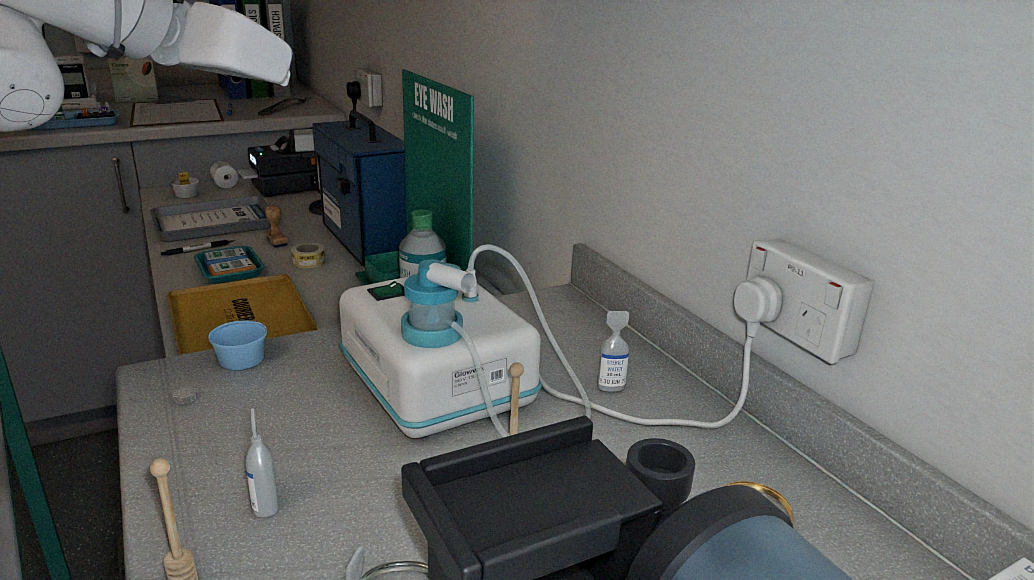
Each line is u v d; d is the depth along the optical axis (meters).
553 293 1.028
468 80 1.298
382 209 1.359
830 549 0.596
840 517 0.631
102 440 2.152
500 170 1.244
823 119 0.646
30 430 2.088
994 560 0.550
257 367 0.823
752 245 0.750
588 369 0.844
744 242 0.760
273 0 2.154
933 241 0.573
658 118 0.850
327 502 0.628
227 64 0.649
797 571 0.403
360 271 1.376
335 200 1.472
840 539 0.607
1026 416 0.530
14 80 0.551
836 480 0.674
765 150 0.713
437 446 0.704
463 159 1.102
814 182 0.667
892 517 0.628
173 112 2.004
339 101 2.110
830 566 0.416
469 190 1.103
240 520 0.604
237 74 0.713
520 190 1.191
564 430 0.506
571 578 0.549
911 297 0.598
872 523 0.626
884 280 0.619
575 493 0.467
